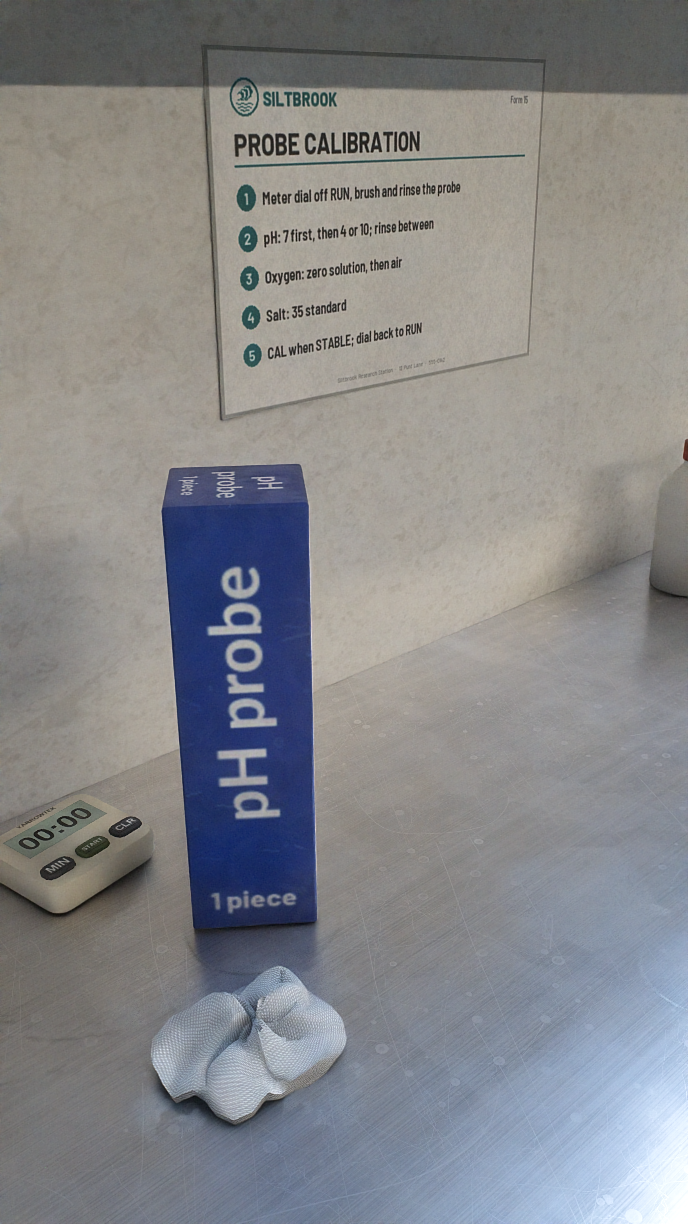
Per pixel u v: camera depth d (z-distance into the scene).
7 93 0.557
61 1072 0.498
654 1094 0.483
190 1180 0.446
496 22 0.763
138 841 0.628
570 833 0.661
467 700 0.815
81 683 0.691
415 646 0.900
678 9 0.889
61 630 0.670
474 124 0.774
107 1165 0.453
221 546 0.501
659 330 1.002
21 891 0.606
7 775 0.674
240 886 0.574
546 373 0.911
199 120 0.633
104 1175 0.448
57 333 0.612
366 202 0.729
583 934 0.579
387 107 0.718
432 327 0.804
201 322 0.673
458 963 0.560
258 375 0.711
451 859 0.639
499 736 0.766
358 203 0.725
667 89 0.909
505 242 0.829
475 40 0.755
